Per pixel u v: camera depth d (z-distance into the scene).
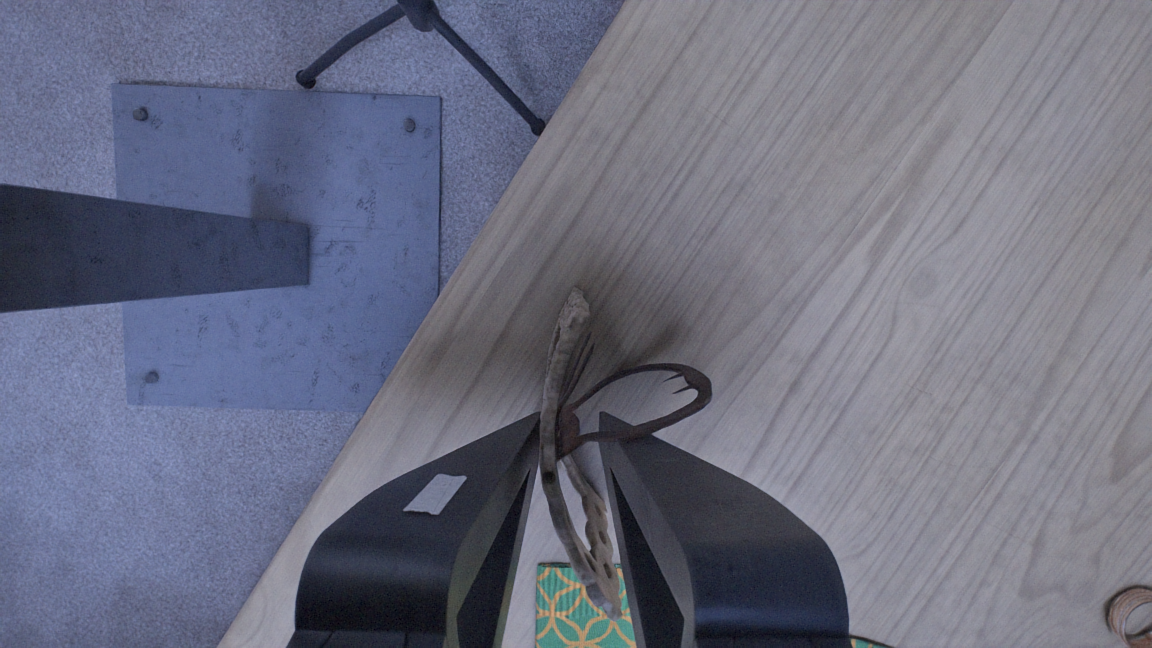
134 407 0.923
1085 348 0.172
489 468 0.097
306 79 0.848
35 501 0.939
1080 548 0.179
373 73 0.870
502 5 0.861
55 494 0.938
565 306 0.161
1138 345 0.172
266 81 0.870
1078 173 0.166
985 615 0.181
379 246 0.886
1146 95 0.164
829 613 0.065
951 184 0.166
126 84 0.857
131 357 0.902
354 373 0.908
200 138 0.866
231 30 0.861
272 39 0.863
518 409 0.172
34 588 0.956
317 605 0.065
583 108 0.163
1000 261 0.169
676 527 0.074
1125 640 0.175
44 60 0.863
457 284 0.168
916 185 0.166
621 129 0.164
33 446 0.929
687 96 0.163
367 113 0.864
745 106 0.163
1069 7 0.161
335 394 0.911
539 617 0.178
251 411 0.926
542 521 0.176
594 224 0.166
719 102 0.163
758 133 0.164
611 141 0.164
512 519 0.114
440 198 0.887
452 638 0.068
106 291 0.495
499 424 0.173
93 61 0.864
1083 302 0.170
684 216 0.166
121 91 0.858
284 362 0.905
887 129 0.164
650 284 0.168
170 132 0.865
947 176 0.166
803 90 0.163
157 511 0.943
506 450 0.108
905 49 0.162
